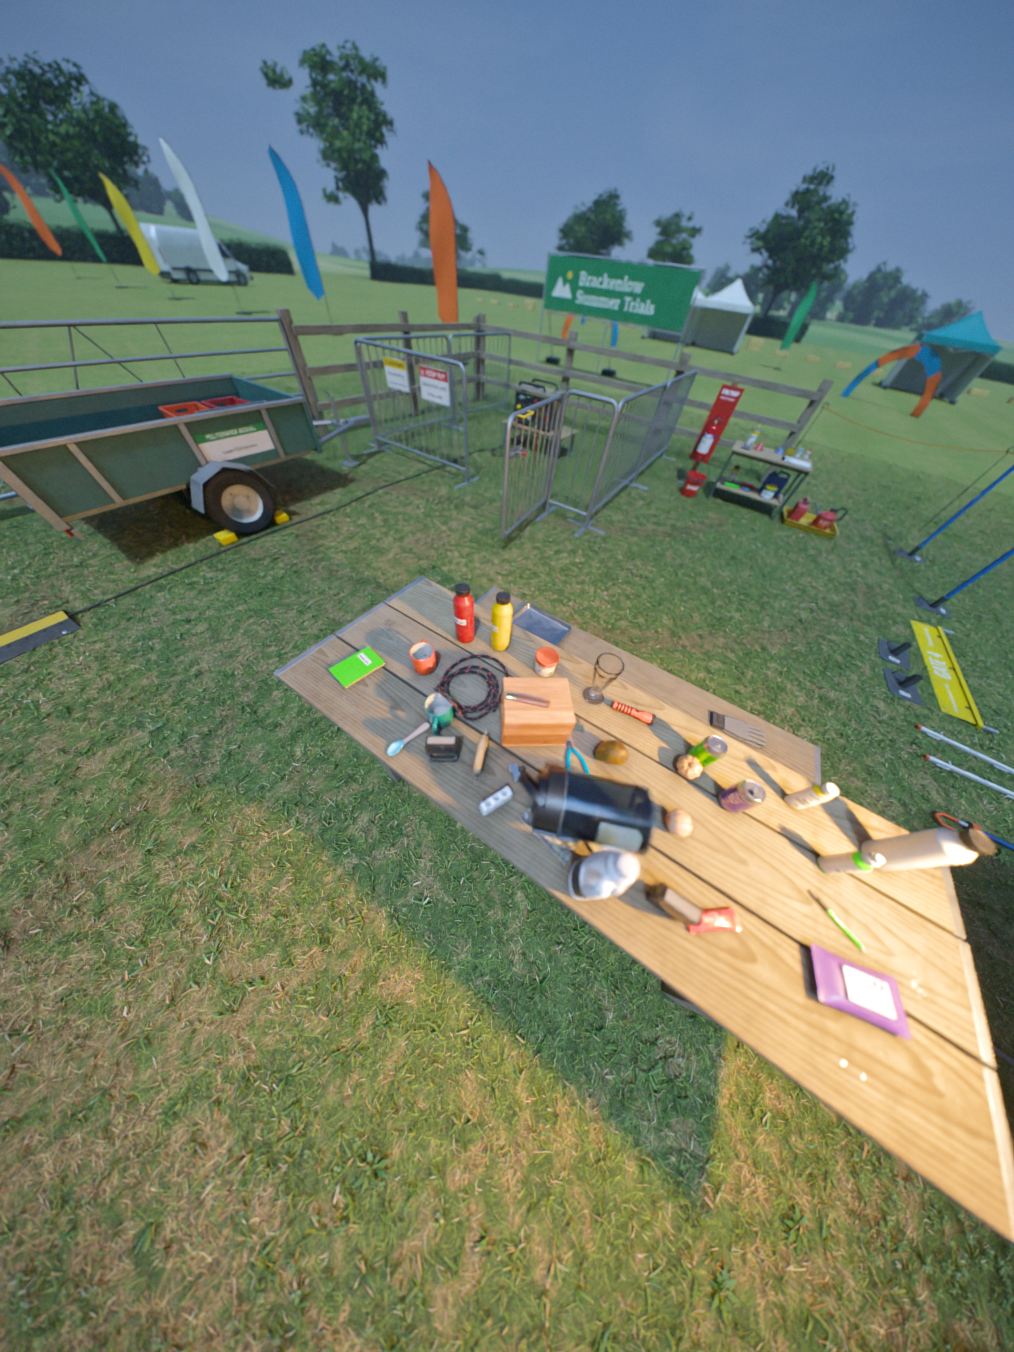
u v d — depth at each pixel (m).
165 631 1.997
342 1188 0.833
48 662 1.782
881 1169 0.924
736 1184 0.893
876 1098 0.556
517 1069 0.997
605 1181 0.875
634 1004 1.112
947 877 0.805
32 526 2.562
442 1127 0.920
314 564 2.538
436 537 2.972
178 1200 0.801
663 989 1.142
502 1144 0.909
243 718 1.678
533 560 2.871
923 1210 0.880
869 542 3.796
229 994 1.051
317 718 1.717
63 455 1.840
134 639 1.937
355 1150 0.873
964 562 3.708
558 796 0.702
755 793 0.795
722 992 0.634
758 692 2.112
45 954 1.063
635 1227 0.837
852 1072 0.575
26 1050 0.930
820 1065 0.578
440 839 1.404
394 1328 0.721
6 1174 0.790
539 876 0.736
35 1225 0.754
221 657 1.898
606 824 0.680
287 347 3.560
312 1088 0.943
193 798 1.416
